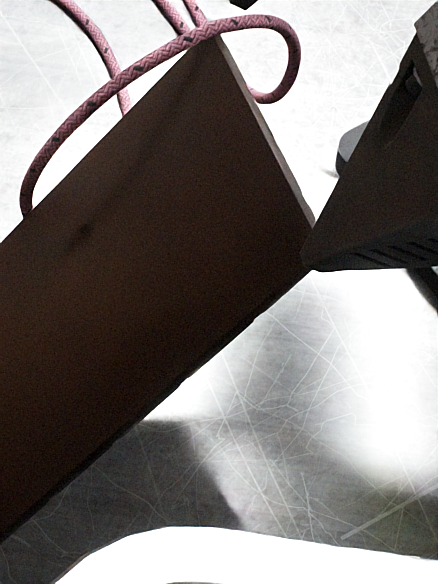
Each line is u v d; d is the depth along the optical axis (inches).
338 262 13.13
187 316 15.14
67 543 17.90
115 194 16.06
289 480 18.38
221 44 15.47
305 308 19.49
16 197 20.10
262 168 14.79
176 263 15.34
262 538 12.22
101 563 12.07
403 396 18.96
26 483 16.28
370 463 18.52
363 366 19.13
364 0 21.88
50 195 16.71
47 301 16.49
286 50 21.41
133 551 12.13
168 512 18.13
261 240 14.66
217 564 12.10
